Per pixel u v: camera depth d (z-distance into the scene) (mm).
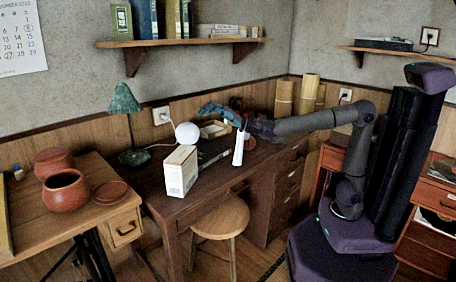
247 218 1035
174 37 878
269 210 1240
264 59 1592
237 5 1277
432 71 537
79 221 567
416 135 685
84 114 890
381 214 885
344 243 841
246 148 1057
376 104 1449
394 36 1162
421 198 996
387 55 1323
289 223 1555
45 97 774
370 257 985
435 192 942
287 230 1516
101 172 782
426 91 561
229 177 863
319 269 968
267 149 1072
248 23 1381
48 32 720
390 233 804
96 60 863
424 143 656
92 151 924
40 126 788
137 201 657
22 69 695
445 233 962
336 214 960
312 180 1740
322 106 1572
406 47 1092
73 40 784
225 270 1251
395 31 1251
